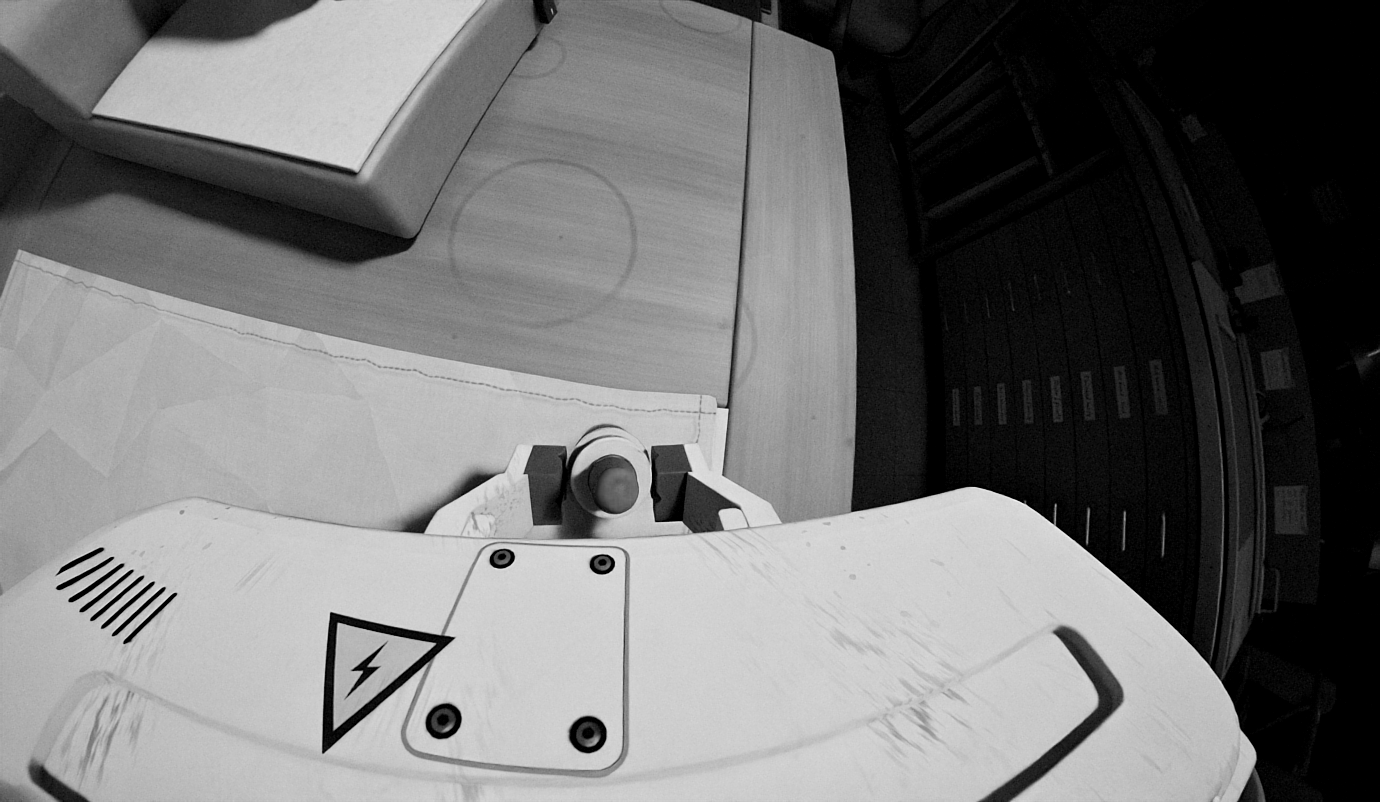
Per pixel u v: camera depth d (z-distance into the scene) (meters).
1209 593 0.309
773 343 0.184
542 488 0.090
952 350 1.183
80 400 0.083
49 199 0.088
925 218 1.408
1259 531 0.336
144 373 0.101
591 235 0.175
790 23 1.699
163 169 0.112
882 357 1.277
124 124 0.078
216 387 0.113
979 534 0.061
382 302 0.144
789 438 0.173
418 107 0.117
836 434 0.179
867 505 1.120
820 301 0.197
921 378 1.300
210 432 0.108
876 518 0.068
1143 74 0.607
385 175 0.112
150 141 0.085
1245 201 0.582
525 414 0.148
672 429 0.161
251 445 0.113
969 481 1.002
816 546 0.060
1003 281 1.016
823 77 0.252
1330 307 0.865
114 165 0.110
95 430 0.084
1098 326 0.705
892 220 1.470
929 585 0.050
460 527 0.066
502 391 0.148
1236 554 0.291
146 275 0.110
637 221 0.183
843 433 0.181
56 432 0.073
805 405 0.179
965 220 1.292
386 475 0.127
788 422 0.175
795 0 0.973
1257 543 0.330
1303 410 0.388
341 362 0.133
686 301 0.178
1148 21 0.752
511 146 0.177
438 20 0.122
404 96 0.111
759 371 0.178
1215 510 0.351
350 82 0.106
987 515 0.066
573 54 0.202
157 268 0.113
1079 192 0.777
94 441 0.083
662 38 0.223
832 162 0.228
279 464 0.115
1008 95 1.040
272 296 0.130
